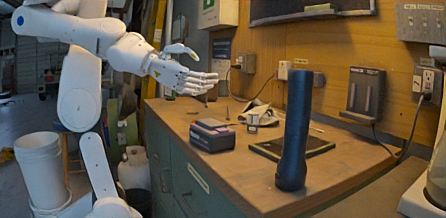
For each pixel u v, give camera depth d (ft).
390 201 1.087
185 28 5.475
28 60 25.375
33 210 2.984
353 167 1.586
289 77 1.235
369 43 2.191
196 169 1.976
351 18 2.343
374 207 1.058
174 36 5.801
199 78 1.914
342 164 1.649
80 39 1.751
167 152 2.872
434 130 1.591
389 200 1.099
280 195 1.259
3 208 3.874
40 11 1.491
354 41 2.366
